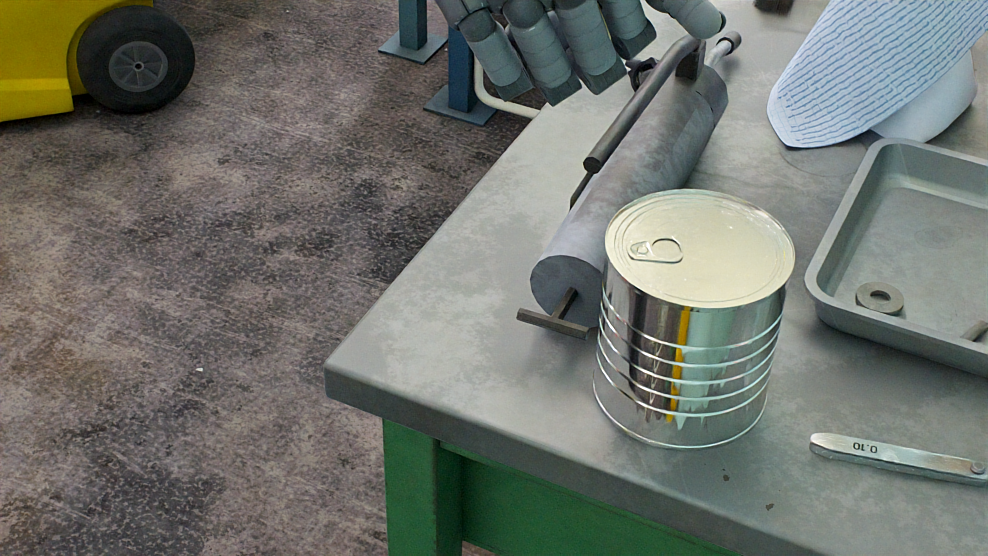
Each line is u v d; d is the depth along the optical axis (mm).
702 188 1000
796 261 940
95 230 2260
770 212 980
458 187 2370
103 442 1912
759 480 791
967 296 913
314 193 2348
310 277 2184
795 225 970
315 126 2498
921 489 789
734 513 773
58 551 1770
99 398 1975
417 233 2273
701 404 783
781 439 816
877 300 908
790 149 1039
